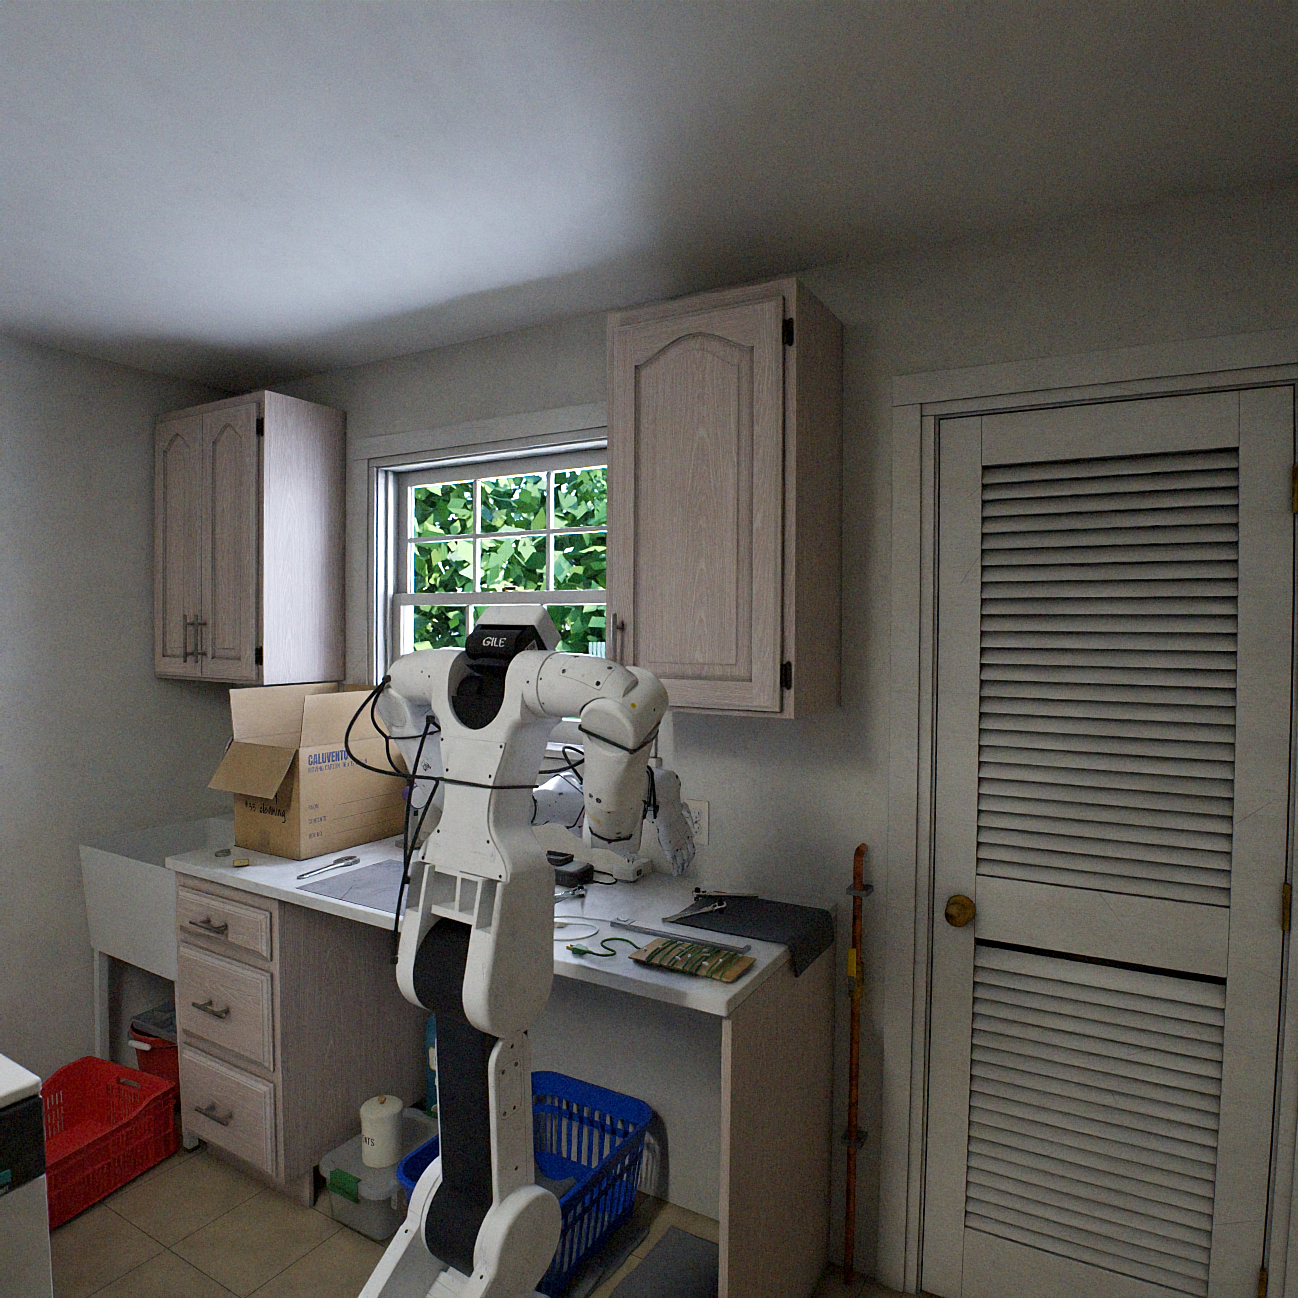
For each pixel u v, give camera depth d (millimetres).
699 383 1845
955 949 1914
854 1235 2034
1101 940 1763
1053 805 1825
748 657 1804
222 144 1517
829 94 1373
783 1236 1779
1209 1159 1665
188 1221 2170
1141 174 1592
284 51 1264
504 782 1294
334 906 2015
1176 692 1707
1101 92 1345
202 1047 2343
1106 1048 1766
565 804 1772
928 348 1930
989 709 1878
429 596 2784
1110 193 1669
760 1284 1672
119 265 2035
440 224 1845
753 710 1812
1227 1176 1645
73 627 2711
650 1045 2319
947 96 1371
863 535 2011
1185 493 1699
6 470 2532
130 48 1245
